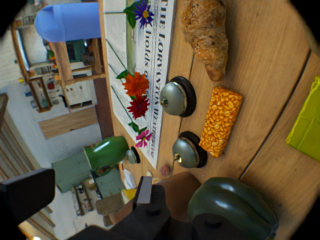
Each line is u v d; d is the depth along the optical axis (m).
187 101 0.289
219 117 0.232
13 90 3.808
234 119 0.222
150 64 0.361
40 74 3.894
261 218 0.162
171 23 0.261
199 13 0.171
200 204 0.208
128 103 0.558
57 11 1.559
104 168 5.547
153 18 0.298
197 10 0.171
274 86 0.167
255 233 0.157
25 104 4.193
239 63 0.194
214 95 0.227
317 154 0.132
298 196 0.172
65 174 4.966
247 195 0.188
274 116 0.177
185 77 0.286
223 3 0.176
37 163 5.306
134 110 0.385
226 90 0.214
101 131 6.165
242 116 0.215
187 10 0.180
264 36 0.158
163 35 0.290
